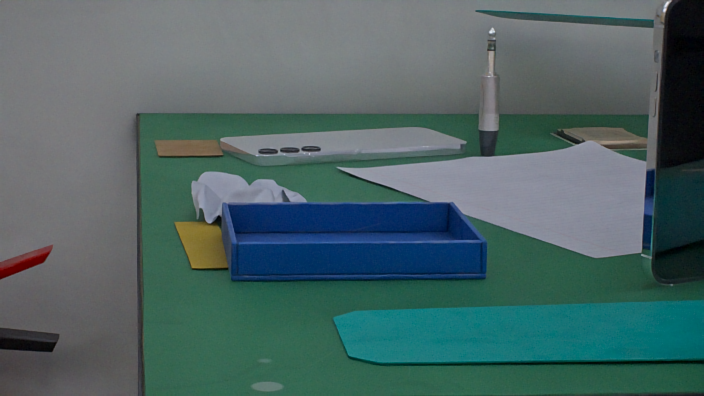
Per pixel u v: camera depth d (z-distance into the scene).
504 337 0.796
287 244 0.893
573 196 1.122
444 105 1.457
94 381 1.469
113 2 1.409
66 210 1.438
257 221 0.988
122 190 1.440
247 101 1.437
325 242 0.895
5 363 1.457
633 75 1.470
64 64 1.414
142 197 1.094
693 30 0.879
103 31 1.413
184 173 1.174
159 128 1.350
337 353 0.773
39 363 1.461
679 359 0.767
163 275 0.902
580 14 1.455
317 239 0.977
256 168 1.197
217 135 1.324
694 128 0.890
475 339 0.792
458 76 1.453
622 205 1.096
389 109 1.452
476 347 0.780
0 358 1.456
